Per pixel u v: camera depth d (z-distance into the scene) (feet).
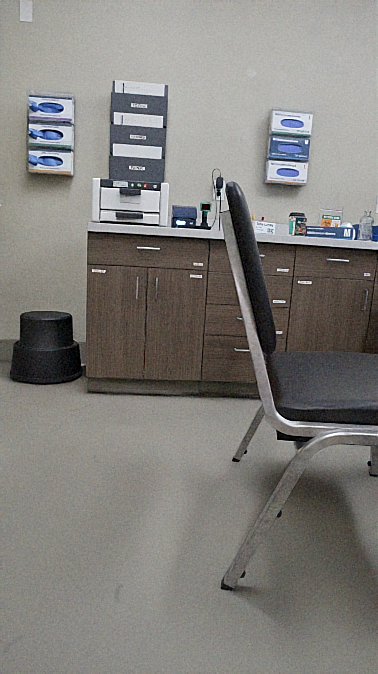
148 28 7.938
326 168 8.732
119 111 8.015
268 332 2.943
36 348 7.680
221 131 8.425
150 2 7.848
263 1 7.995
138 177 8.297
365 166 8.785
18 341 8.154
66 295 8.833
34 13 7.727
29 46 7.836
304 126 8.297
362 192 8.889
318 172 8.735
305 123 8.287
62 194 8.426
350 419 3.006
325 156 8.681
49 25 7.790
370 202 8.945
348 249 7.114
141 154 8.128
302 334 7.350
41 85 7.992
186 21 7.965
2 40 7.776
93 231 6.671
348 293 7.268
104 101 8.141
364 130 8.635
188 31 8.004
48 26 7.792
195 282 7.022
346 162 8.738
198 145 8.445
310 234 7.395
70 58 7.937
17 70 7.903
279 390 3.414
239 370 7.390
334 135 8.610
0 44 7.787
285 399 3.169
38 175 8.317
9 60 7.856
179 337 7.187
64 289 8.805
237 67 8.205
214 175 8.586
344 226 7.761
